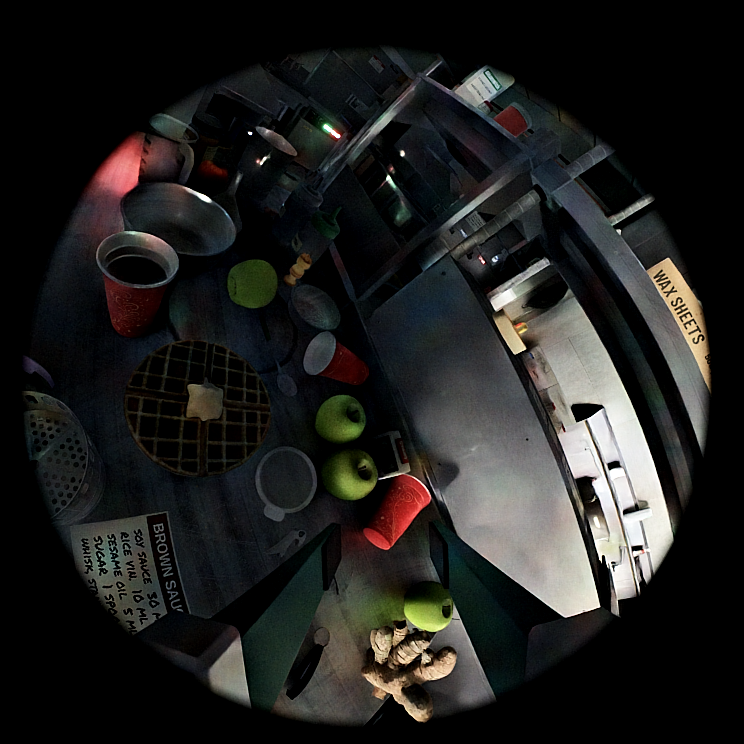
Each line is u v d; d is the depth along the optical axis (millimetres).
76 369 194
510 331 410
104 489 178
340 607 283
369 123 533
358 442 427
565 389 2301
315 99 2412
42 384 160
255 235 485
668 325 233
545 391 2130
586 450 2126
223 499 257
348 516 361
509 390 370
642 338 348
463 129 461
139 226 289
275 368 386
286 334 434
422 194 3179
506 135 343
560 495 321
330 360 385
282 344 418
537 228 563
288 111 2424
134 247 202
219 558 225
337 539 106
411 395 490
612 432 1982
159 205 303
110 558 156
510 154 393
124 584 153
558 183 301
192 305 326
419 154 3163
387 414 520
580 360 2189
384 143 3365
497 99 2281
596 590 271
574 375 2235
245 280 334
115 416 210
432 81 413
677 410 310
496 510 386
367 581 329
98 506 168
